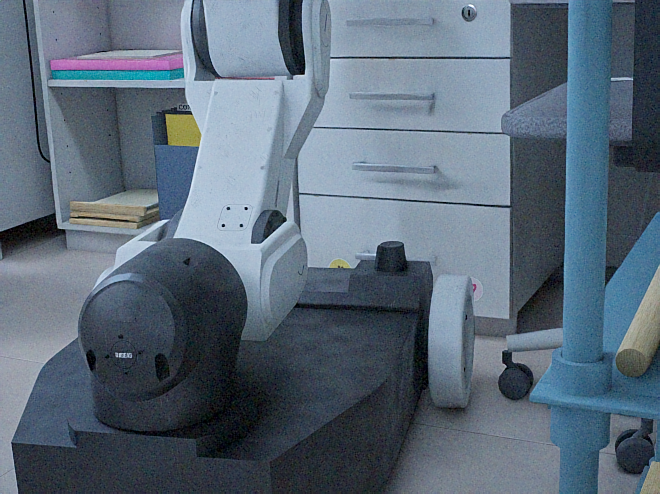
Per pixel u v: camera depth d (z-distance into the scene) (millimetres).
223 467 1072
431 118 1761
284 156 1426
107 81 2368
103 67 2370
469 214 1776
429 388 1502
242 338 1245
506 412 1551
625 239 2218
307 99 1413
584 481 735
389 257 1536
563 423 723
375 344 1372
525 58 1752
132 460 1096
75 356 1373
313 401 1201
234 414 1126
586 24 652
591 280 696
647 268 989
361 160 1838
